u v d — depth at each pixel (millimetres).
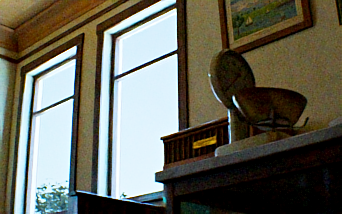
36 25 6519
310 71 3778
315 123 3645
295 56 3900
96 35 5731
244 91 1412
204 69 4504
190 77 4594
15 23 6572
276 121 1450
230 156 1337
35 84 6569
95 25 5795
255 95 1409
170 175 1461
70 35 6097
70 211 3349
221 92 1547
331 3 3792
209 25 4595
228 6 4448
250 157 1294
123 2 5520
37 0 6101
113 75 5512
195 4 4784
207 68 4483
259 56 4134
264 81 4040
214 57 1585
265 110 1419
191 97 4525
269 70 4034
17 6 6190
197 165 1404
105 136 5276
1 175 6259
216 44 4482
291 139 1227
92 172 5152
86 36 5861
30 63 6528
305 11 3893
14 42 6814
